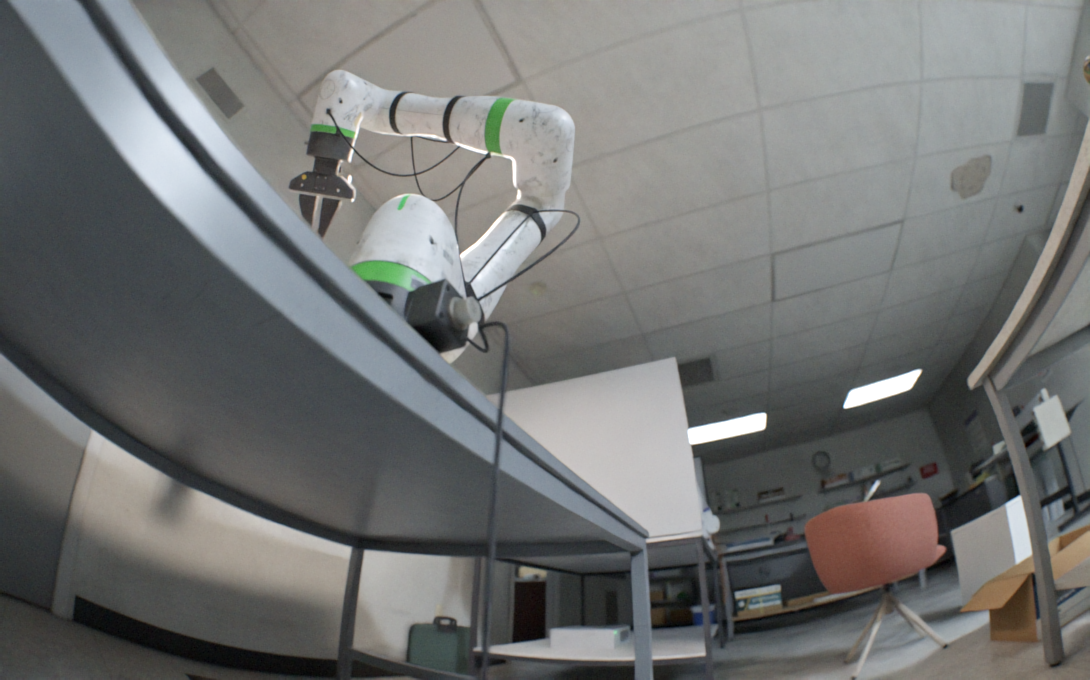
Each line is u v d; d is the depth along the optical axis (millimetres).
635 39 1739
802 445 6154
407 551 1424
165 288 280
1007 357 629
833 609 3479
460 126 750
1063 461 1361
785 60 1732
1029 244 2284
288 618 1259
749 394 4671
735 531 5849
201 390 447
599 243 2855
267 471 752
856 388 4655
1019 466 556
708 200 2528
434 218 497
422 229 474
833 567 1311
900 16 1329
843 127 1994
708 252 2895
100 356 394
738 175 2359
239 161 209
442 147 2246
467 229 2754
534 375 4287
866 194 2360
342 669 1168
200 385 434
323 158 724
